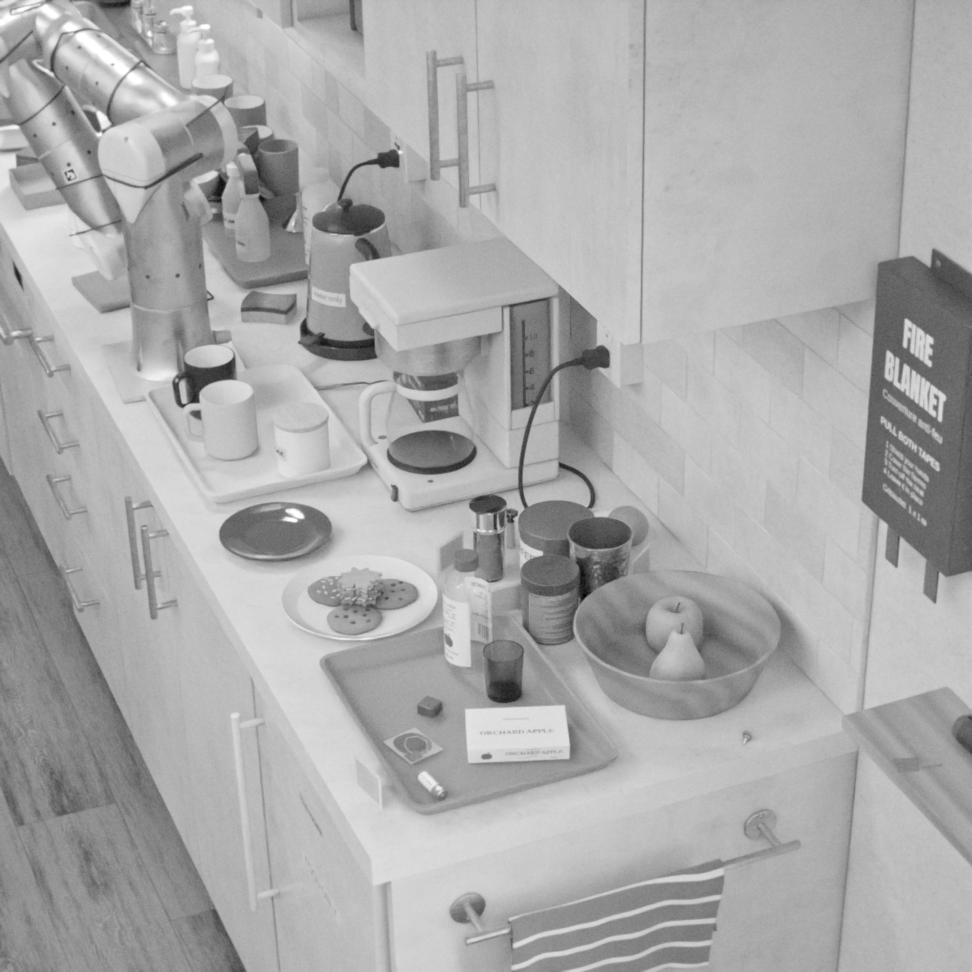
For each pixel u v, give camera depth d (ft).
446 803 8.583
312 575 10.105
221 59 16.182
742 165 7.593
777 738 9.023
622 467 10.788
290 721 9.204
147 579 11.174
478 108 8.606
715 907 8.917
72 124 12.050
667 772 8.848
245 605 9.969
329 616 9.802
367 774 8.685
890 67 7.633
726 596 9.572
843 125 7.672
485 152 8.623
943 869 8.669
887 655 8.751
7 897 12.815
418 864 8.520
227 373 11.343
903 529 8.112
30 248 13.446
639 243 7.590
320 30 10.652
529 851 8.707
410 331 10.134
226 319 12.510
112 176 11.326
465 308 10.186
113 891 12.854
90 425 12.645
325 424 10.827
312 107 14.308
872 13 7.502
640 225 7.557
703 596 9.623
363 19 9.653
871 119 7.704
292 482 10.809
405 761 8.944
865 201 7.859
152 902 12.765
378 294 10.266
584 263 7.946
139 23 16.996
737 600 9.538
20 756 14.000
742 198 7.656
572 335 11.025
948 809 7.705
